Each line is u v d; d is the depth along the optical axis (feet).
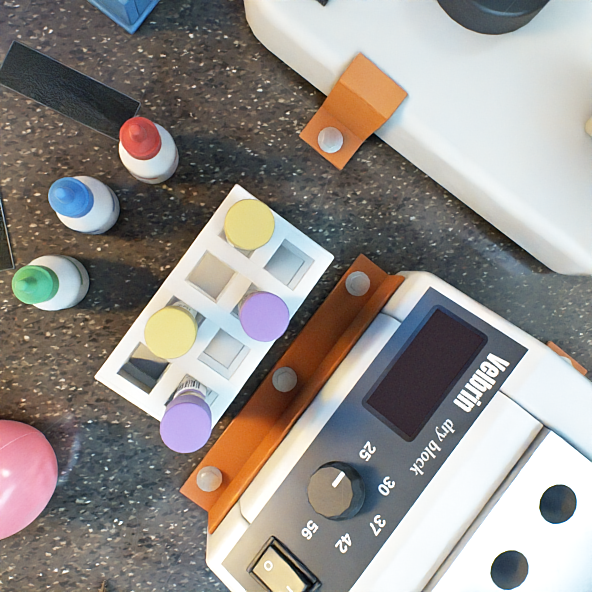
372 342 0.999
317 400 1.036
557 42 1.011
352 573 0.906
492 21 0.953
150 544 1.129
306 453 0.977
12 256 1.076
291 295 0.938
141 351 1.099
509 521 0.896
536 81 1.009
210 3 1.101
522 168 1.013
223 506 1.065
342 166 1.134
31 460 0.953
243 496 1.037
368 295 1.152
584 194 1.029
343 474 0.893
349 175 1.148
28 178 1.073
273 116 1.124
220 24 1.105
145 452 1.121
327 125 1.127
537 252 1.124
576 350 1.224
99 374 0.906
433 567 0.904
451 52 0.988
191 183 1.110
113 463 1.114
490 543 0.893
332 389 1.004
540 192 1.019
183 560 1.139
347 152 1.134
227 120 1.114
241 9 1.109
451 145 0.997
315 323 1.141
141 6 1.041
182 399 0.789
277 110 1.125
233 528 0.982
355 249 1.156
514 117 1.007
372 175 1.154
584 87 1.021
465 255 1.185
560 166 1.021
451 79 0.990
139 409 1.116
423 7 0.979
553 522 0.912
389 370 0.975
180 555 1.138
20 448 0.950
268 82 1.121
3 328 1.079
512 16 0.940
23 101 1.067
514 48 1.002
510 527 0.896
